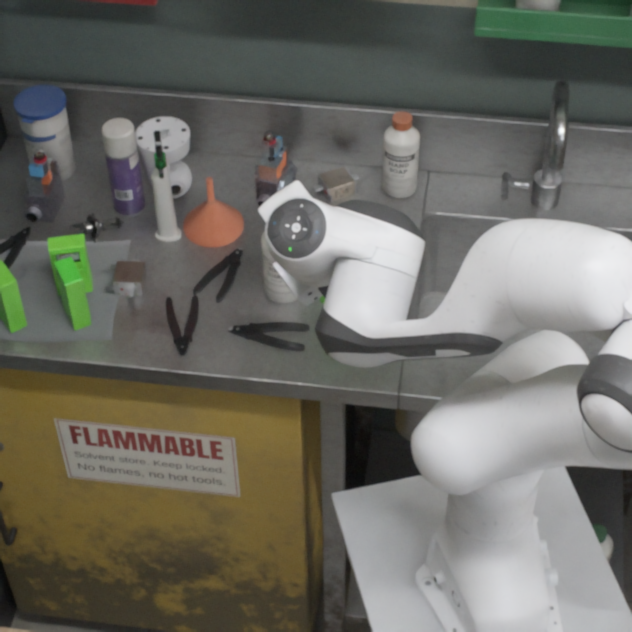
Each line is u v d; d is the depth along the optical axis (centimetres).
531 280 128.2
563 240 127.2
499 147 224.0
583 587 179.0
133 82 228.3
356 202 153.1
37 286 212.5
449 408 151.2
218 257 216.4
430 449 149.8
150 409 211.9
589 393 123.0
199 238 217.8
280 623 253.8
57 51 225.8
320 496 250.3
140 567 246.7
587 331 131.8
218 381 199.9
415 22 211.1
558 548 183.3
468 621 171.4
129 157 214.6
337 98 224.3
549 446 143.3
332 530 227.3
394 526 186.3
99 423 216.5
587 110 218.4
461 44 212.8
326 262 152.2
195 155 234.1
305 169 231.0
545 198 220.9
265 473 219.7
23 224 222.7
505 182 217.4
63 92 222.4
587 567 181.1
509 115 221.5
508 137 222.2
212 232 217.3
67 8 219.1
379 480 271.8
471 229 224.1
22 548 248.1
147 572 247.6
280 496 223.8
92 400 212.4
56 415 216.7
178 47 221.5
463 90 219.3
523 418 144.9
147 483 226.7
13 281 199.1
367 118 223.8
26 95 222.1
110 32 221.4
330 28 214.4
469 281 135.2
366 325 148.3
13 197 227.4
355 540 184.8
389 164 220.6
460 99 220.7
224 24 216.8
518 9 194.8
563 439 140.9
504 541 167.6
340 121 225.1
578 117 219.7
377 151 228.6
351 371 199.2
